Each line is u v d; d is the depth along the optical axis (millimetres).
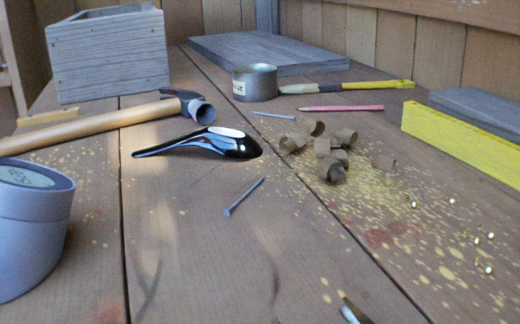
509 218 273
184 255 258
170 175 362
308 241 267
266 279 235
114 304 216
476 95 451
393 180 337
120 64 592
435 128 391
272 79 545
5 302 210
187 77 701
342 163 329
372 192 321
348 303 201
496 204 292
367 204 305
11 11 729
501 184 321
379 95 566
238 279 236
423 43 593
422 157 376
